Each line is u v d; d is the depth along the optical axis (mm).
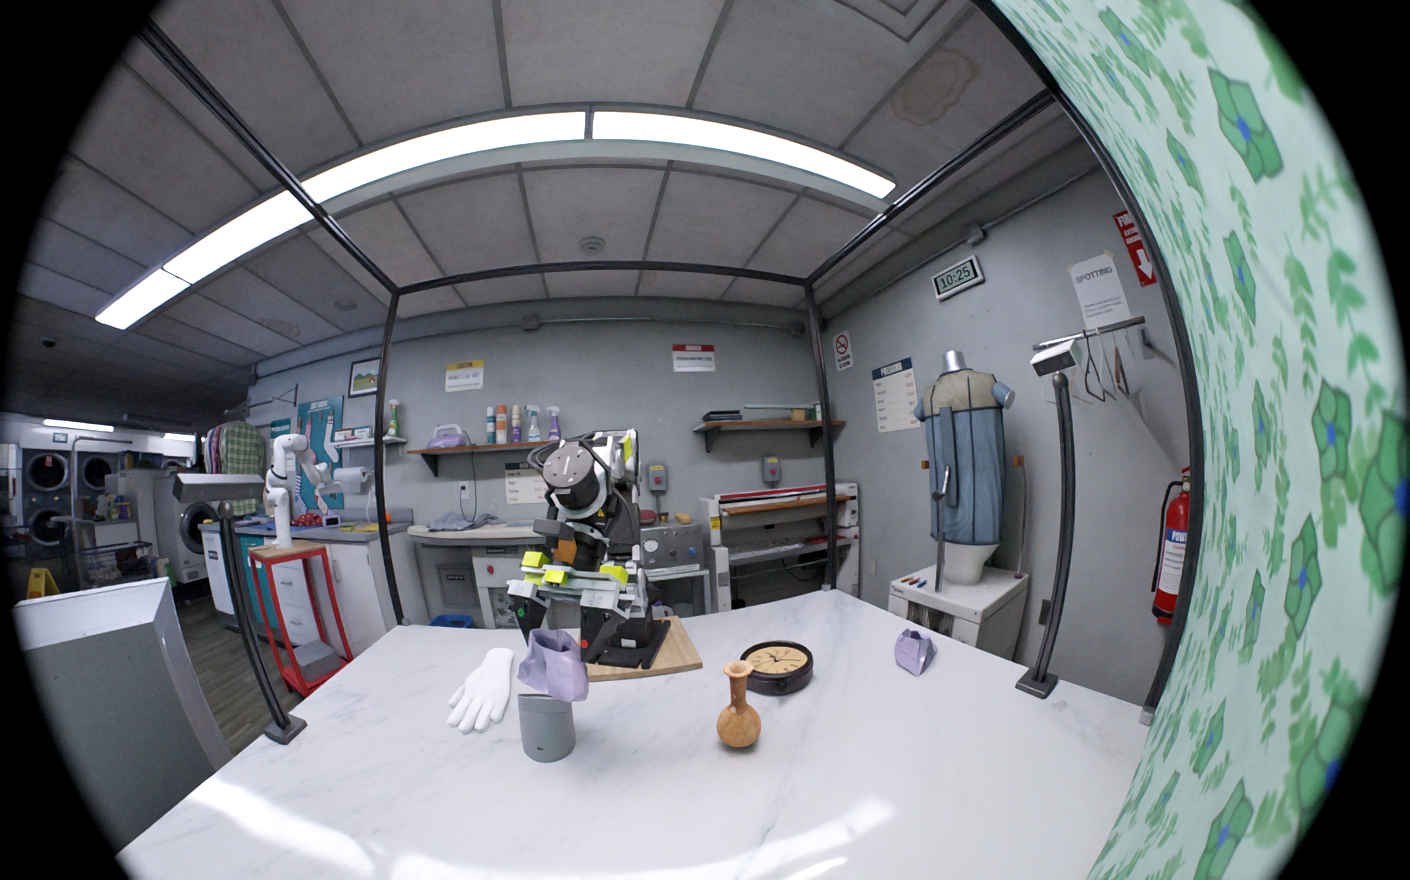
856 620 707
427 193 843
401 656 473
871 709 389
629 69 577
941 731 291
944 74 436
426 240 1130
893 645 559
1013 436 1125
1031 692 270
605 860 168
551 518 370
